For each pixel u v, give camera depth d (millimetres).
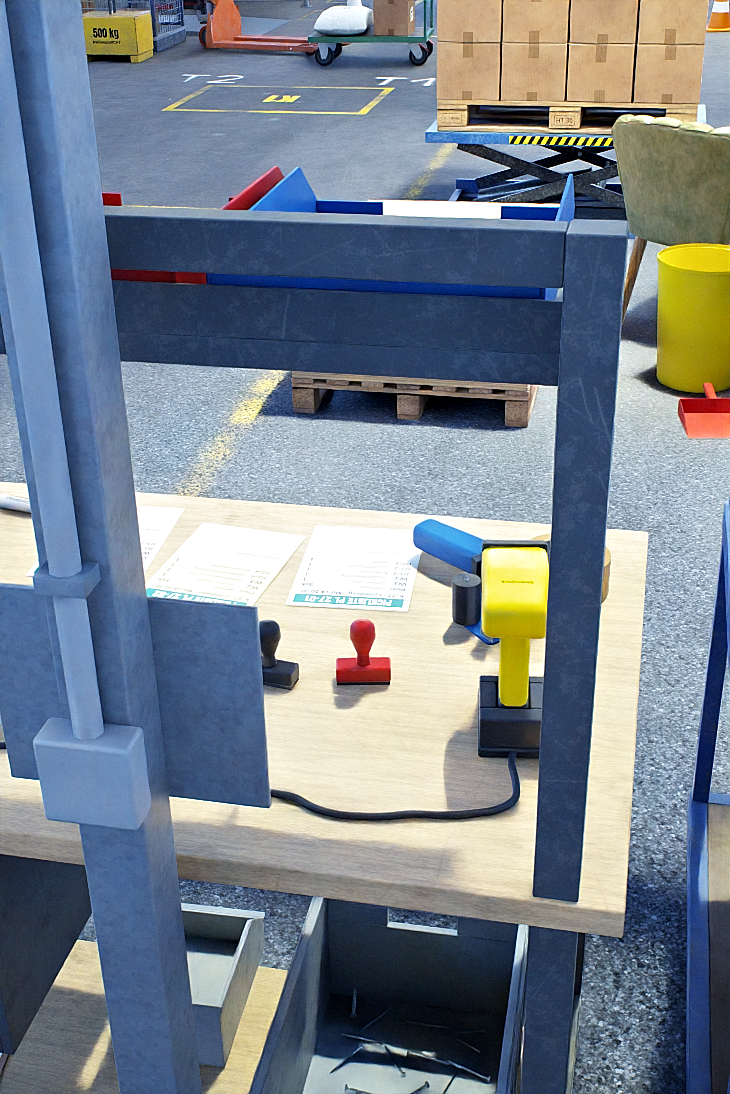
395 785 1305
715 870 2183
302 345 1014
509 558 1340
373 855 1216
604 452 958
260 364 1028
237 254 952
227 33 12377
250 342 1021
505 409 4406
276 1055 1674
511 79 6193
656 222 4997
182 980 1246
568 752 1085
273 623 1436
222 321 1018
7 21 813
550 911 1162
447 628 1560
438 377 1003
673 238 4976
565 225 909
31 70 831
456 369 997
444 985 1962
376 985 1989
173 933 1208
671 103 6095
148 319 1030
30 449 961
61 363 923
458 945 1920
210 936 2126
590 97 6158
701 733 2268
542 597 1284
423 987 1972
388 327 992
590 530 989
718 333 4541
